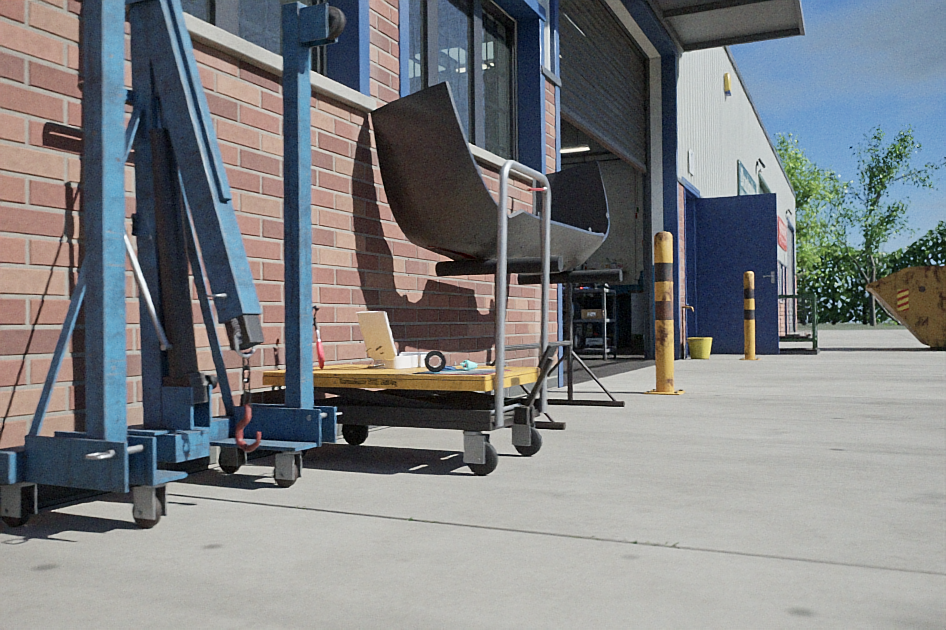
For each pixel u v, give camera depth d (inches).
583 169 190.71
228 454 98.39
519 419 101.32
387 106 133.97
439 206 133.11
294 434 92.49
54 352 76.89
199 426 84.55
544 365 100.77
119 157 69.94
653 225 386.27
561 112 273.33
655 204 385.90
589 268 598.60
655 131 385.96
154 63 83.86
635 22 340.59
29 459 71.49
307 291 93.96
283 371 107.42
